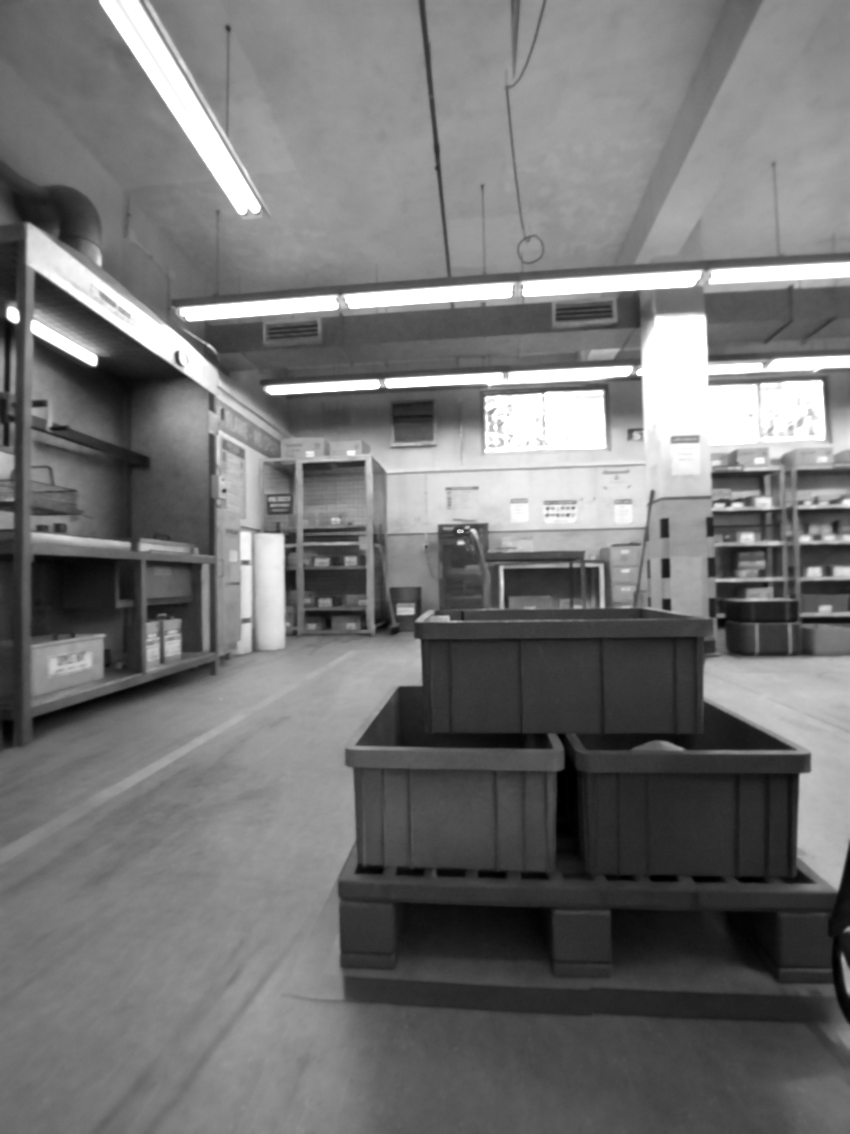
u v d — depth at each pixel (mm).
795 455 5833
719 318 4288
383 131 3185
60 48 2606
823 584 6119
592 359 5828
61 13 2438
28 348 2012
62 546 2172
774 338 4518
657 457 3966
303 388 5375
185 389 3526
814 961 757
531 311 4447
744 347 6267
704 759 793
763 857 800
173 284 4222
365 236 4187
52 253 2128
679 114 3052
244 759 1798
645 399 4214
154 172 3461
